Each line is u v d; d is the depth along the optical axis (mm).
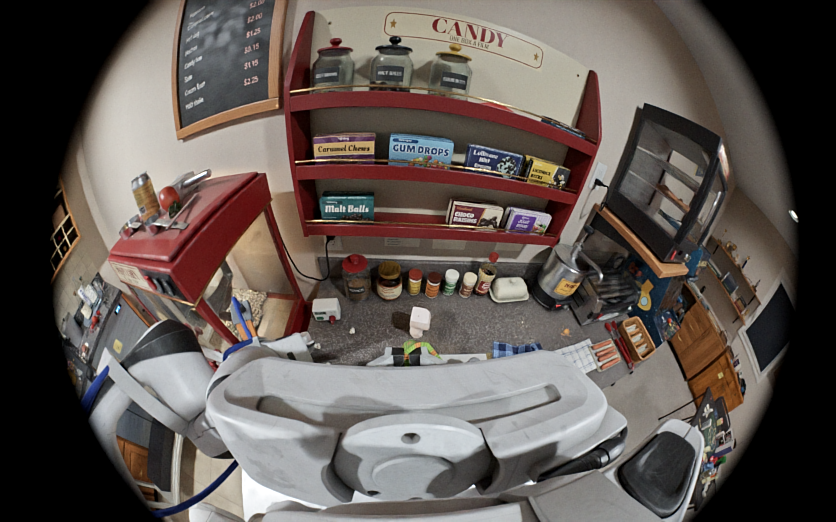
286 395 74
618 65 329
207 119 338
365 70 392
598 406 58
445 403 81
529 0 249
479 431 60
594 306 699
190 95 261
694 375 977
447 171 487
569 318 804
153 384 64
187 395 92
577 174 536
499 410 75
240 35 214
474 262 860
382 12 286
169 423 54
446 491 55
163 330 100
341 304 744
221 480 54
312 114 445
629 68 321
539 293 837
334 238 727
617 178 638
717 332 744
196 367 122
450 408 80
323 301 663
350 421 68
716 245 1008
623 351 639
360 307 748
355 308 741
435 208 684
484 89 447
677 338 1412
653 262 440
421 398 85
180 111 275
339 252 777
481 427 63
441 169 485
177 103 246
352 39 328
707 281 1162
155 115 221
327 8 253
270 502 233
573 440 51
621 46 271
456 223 626
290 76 295
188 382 101
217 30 160
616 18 195
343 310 726
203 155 423
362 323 699
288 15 234
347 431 56
